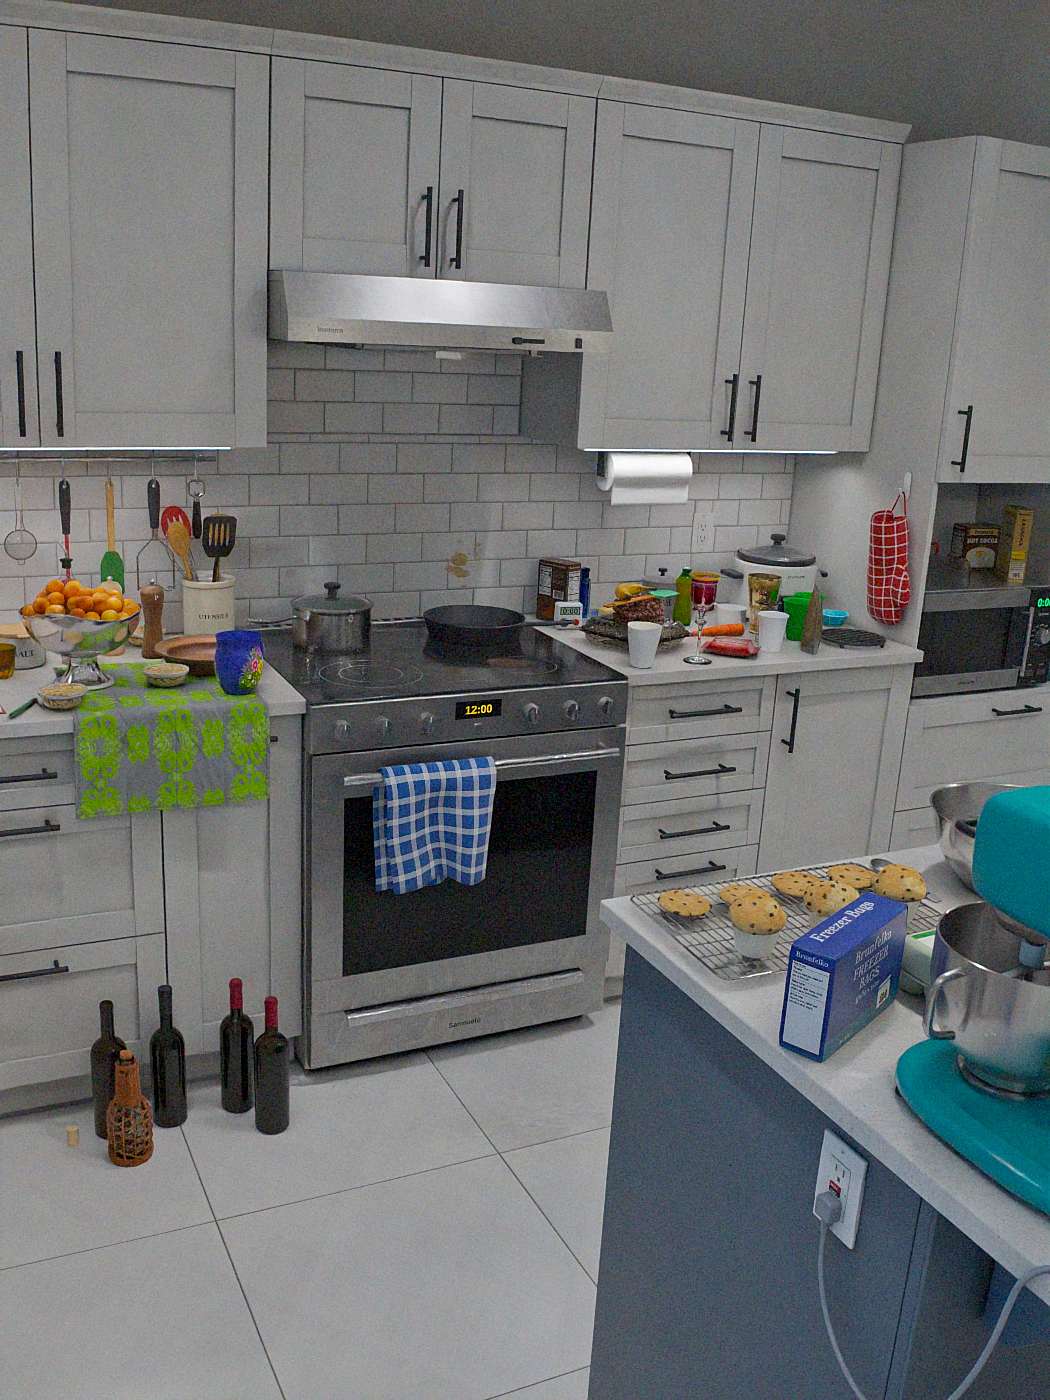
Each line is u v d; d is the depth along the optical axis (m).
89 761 2.524
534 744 2.930
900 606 3.417
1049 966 1.349
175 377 2.709
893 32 3.598
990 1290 1.368
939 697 3.604
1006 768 3.731
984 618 3.593
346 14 2.958
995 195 3.150
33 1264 2.331
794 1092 1.498
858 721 3.429
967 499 4.162
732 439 3.347
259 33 2.565
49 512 2.971
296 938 2.869
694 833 3.222
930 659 3.545
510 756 2.911
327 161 2.721
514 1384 2.131
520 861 3.489
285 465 3.182
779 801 3.374
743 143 3.123
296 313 2.631
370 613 3.126
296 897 2.842
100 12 2.429
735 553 3.839
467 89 2.799
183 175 2.605
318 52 2.638
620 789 3.067
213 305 2.702
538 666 3.052
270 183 2.678
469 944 3.128
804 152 3.203
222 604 3.022
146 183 2.579
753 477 3.793
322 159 2.716
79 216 2.542
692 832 3.219
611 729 3.010
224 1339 2.188
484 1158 2.721
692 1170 1.717
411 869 2.784
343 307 2.678
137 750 2.562
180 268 2.653
